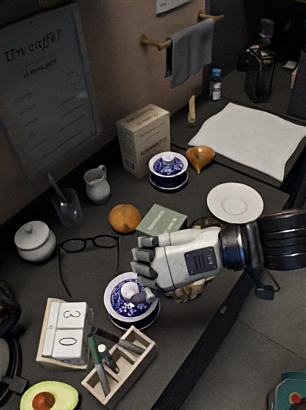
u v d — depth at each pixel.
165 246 0.412
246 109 1.085
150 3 0.772
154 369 0.533
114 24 0.710
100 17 0.668
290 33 1.573
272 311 1.513
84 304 0.562
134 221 0.721
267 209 0.773
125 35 0.756
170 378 0.522
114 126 0.882
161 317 0.599
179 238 0.412
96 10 0.651
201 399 1.262
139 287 0.567
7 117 0.576
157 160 0.813
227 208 0.772
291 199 1.279
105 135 0.867
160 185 0.829
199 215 0.769
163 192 0.827
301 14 1.779
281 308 1.520
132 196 0.822
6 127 0.584
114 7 0.686
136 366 0.481
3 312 0.613
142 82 0.895
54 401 0.471
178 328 0.582
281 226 0.372
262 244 0.401
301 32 1.626
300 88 0.977
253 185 0.832
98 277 0.664
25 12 0.527
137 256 0.440
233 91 1.189
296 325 1.456
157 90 0.972
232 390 1.279
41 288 0.649
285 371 1.317
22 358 0.548
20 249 0.650
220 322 0.920
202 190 0.826
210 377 1.321
